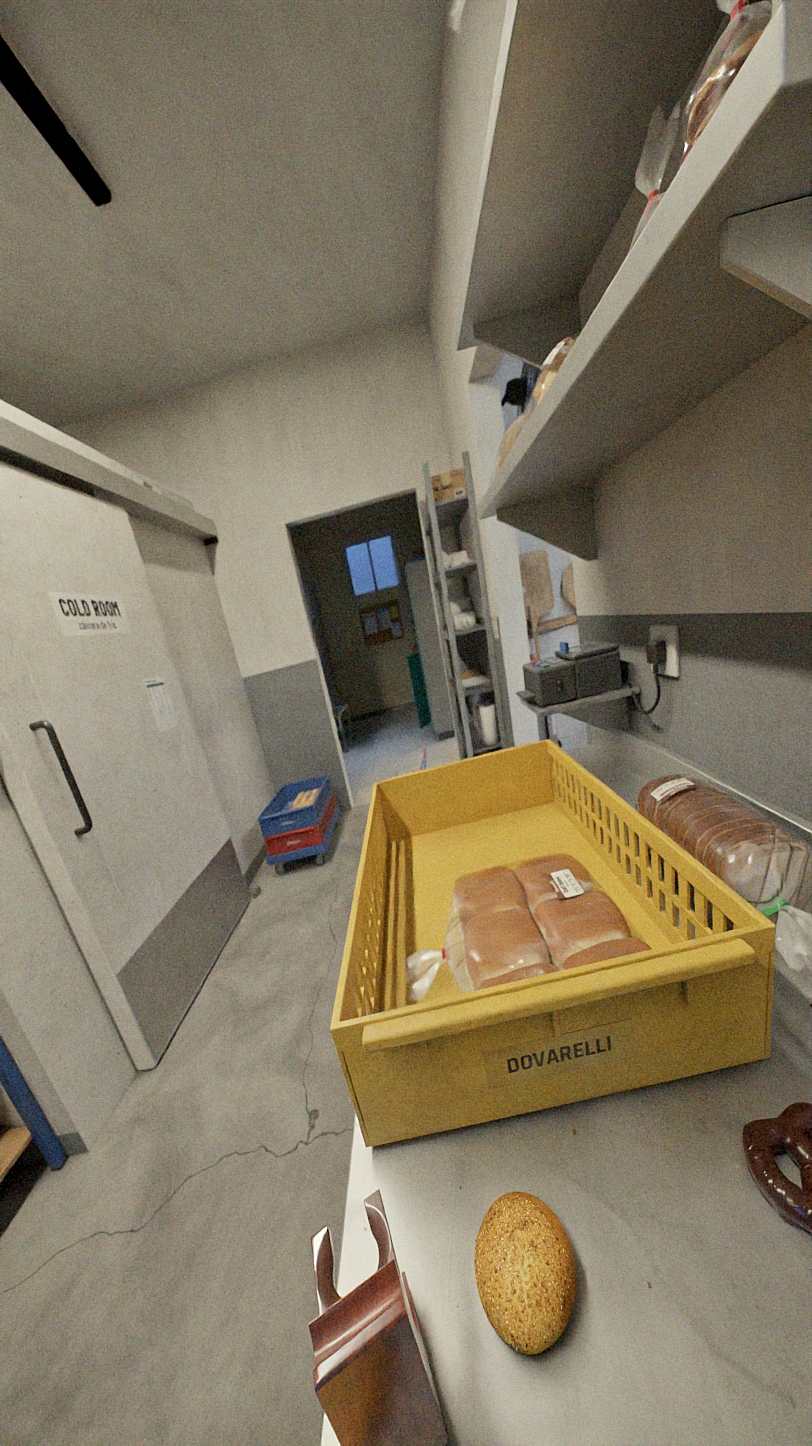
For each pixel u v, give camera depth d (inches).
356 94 60.48
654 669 32.05
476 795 35.84
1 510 56.48
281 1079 59.89
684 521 27.25
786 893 19.10
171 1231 46.14
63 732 60.39
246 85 56.25
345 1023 14.16
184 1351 37.47
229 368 110.88
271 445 117.28
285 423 115.95
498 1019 13.40
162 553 100.54
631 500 32.82
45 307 79.80
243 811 118.56
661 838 19.27
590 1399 9.82
